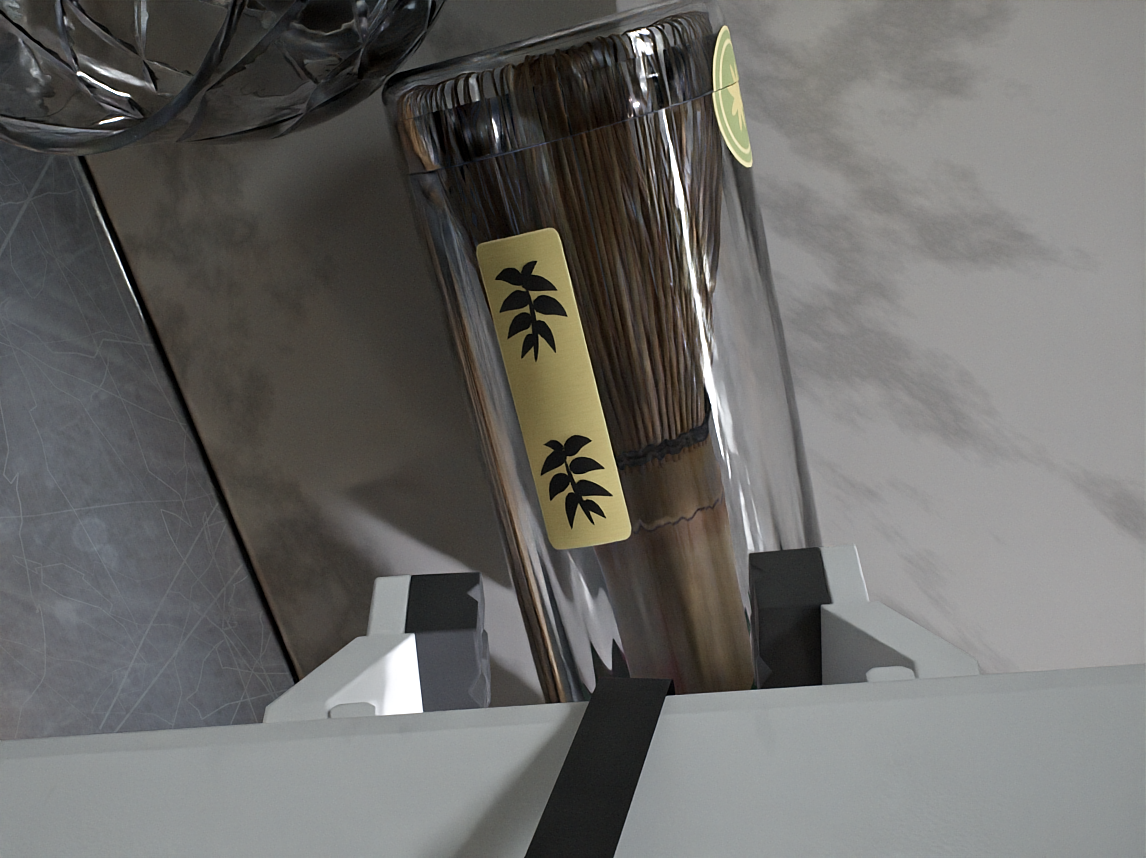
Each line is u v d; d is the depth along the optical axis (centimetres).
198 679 48.8
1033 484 41.2
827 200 41.3
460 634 28.1
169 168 46.2
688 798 22.9
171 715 49.3
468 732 24.3
